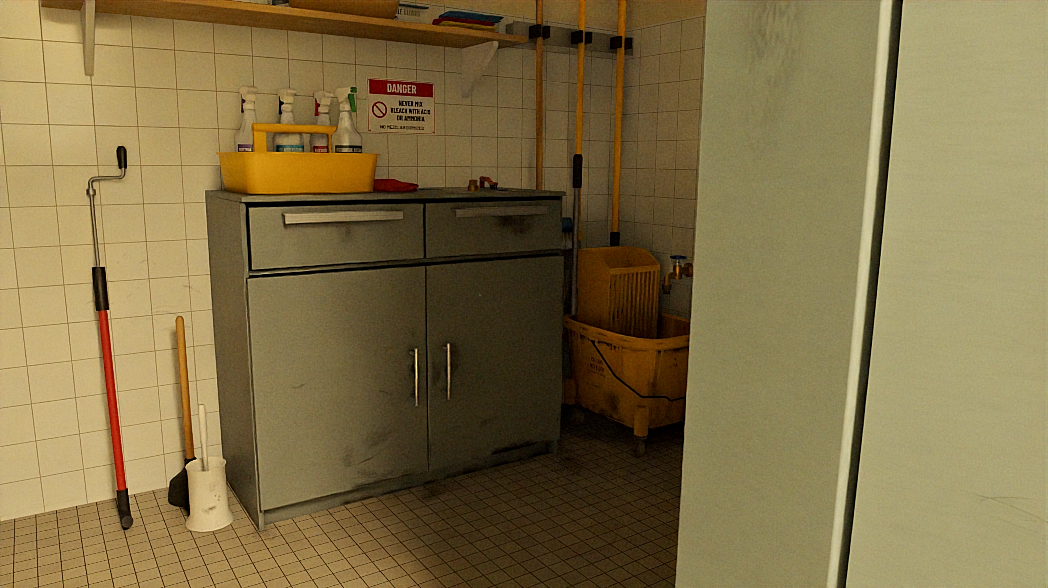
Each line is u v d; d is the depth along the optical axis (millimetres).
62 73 1911
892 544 596
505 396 2335
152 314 2129
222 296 2078
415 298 2102
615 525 2037
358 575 1771
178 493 2099
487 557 1863
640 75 2881
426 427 2189
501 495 2214
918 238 555
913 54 541
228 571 1775
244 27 2148
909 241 560
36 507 2031
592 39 2783
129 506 2015
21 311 1942
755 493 691
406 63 2450
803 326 631
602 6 2876
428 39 2368
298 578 1752
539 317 2363
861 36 563
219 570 1778
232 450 2163
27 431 1991
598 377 2591
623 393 2498
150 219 2087
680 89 2715
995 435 536
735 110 670
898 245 566
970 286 535
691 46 2651
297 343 1927
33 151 1902
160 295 2133
